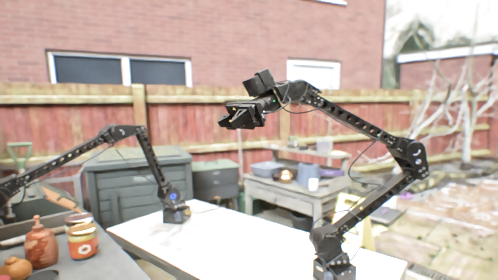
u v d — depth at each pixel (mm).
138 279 774
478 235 2561
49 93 2635
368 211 845
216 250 1052
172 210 1271
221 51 4510
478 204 3300
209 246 1082
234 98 3339
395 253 2362
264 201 3350
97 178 2106
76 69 3800
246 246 1080
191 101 3136
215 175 2877
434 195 3636
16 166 2469
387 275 894
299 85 712
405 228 2756
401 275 905
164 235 1175
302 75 5278
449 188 3935
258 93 708
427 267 2168
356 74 5720
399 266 942
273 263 965
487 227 2689
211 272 916
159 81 4256
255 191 2698
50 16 3548
